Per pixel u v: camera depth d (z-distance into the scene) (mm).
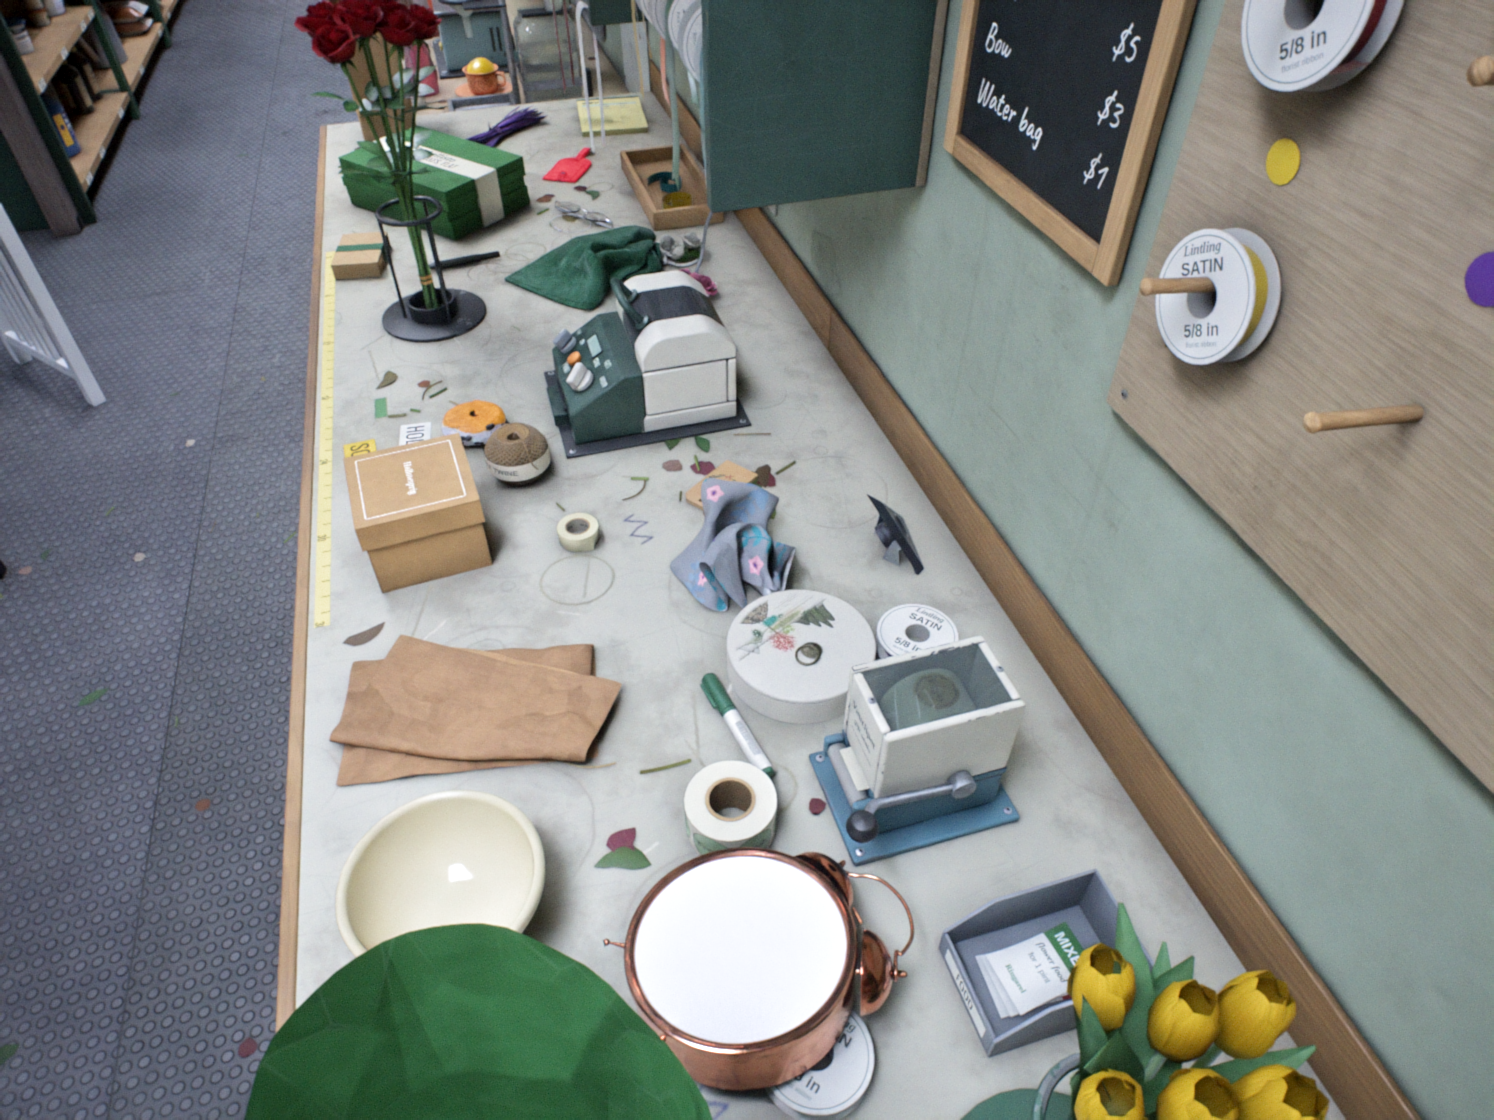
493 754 902
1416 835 595
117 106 4432
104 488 2633
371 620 1051
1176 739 816
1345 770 641
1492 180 454
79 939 1718
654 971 710
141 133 4537
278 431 2820
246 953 1700
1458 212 473
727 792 864
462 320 1498
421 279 1467
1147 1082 518
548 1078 447
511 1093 453
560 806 884
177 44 5544
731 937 729
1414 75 480
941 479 1145
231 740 2030
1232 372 643
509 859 811
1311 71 503
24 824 1885
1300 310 579
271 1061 374
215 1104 1524
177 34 5687
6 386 2996
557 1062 440
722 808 879
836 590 1082
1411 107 485
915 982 767
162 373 3045
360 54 1778
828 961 707
